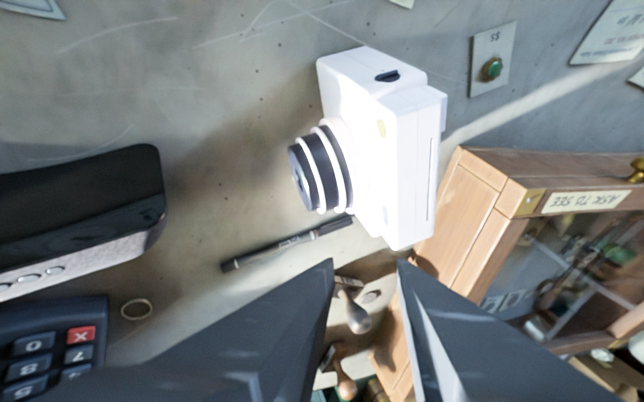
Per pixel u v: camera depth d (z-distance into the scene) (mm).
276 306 72
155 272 337
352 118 241
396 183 226
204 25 240
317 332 86
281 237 374
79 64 226
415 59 317
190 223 322
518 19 335
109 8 216
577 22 365
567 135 468
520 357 52
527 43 355
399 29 295
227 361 54
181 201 307
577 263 676
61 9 211
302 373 77
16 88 224
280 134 307
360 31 283
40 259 201
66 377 322
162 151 277
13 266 199
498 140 419
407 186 231
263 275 395
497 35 333
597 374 1935
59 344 305
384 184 239
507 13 326
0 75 220
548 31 357
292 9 255
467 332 59
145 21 226
